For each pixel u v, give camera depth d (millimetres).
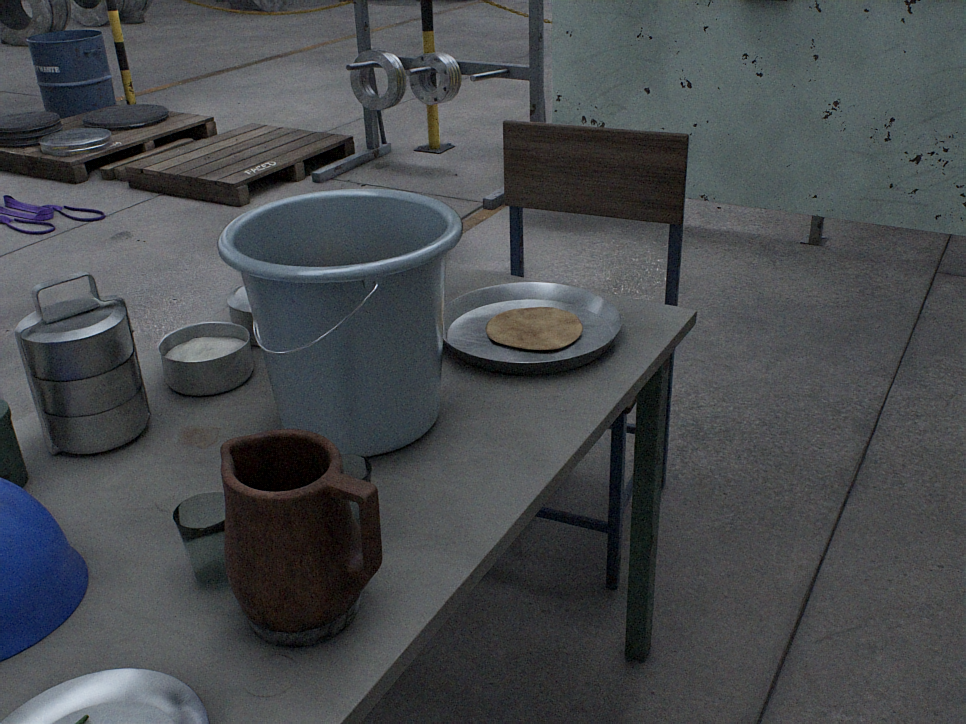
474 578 999
